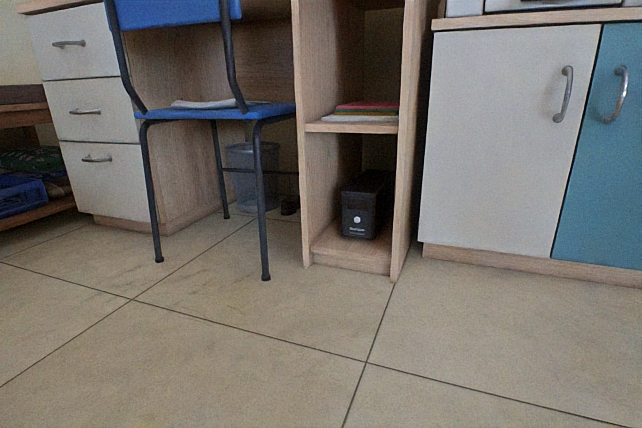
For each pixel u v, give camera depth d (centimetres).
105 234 124.9
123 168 111.4
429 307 80.3
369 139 140.7
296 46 78.0
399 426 52.6
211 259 105.1
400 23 122.0
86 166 117.9
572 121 73.7
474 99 79.2
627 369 61.1
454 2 76.9
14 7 158.9
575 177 77.1
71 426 53.3
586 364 62.6
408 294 85.5
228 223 132.1
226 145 144.5
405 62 71.0
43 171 132.5
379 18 123.9
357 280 92.1
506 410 54.5
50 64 107.6
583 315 75.8
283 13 120.7
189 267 100.7
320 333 72.9
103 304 84.2
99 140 111.1
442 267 97.4
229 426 53.2
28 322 77.9
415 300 83.1
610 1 66.8
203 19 72.6
